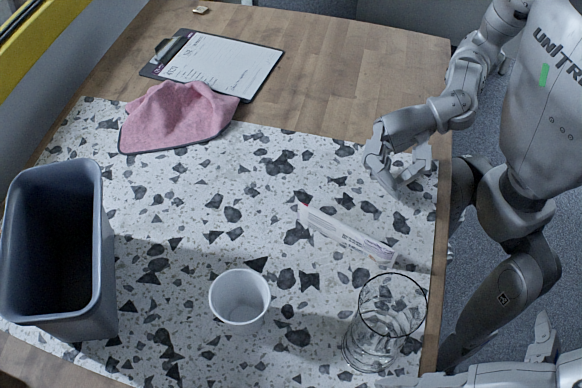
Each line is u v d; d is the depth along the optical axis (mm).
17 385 500
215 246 643
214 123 778
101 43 1064
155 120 766
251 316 579
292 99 825
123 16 1132
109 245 599
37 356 529
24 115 838
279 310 587
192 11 1003
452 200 863
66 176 554
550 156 587
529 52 560
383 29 968
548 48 521
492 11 652
